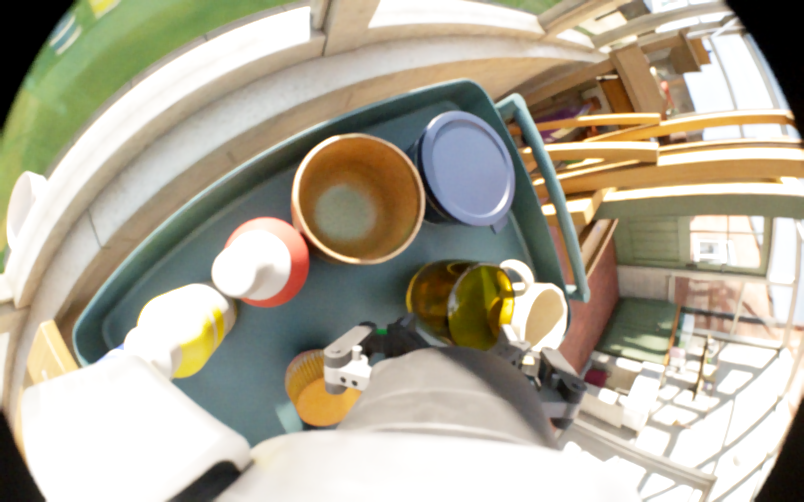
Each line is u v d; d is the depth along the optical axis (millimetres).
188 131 186
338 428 56
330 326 223
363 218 219
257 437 194
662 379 1438
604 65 512
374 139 148
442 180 189
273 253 94
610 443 1568
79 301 184
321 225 203
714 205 161
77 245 124
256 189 186
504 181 218
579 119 552
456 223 218
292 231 122
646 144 235
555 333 276
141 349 66
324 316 220
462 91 236
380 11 223
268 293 95
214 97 186
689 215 214
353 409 64
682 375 1353
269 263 88
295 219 142
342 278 225
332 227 208
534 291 245
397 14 233
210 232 173
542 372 136
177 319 93
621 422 1484
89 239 135
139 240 270
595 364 2075
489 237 296
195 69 147
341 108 391
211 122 197
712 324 1341
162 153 175
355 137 143
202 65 150
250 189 182
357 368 121
